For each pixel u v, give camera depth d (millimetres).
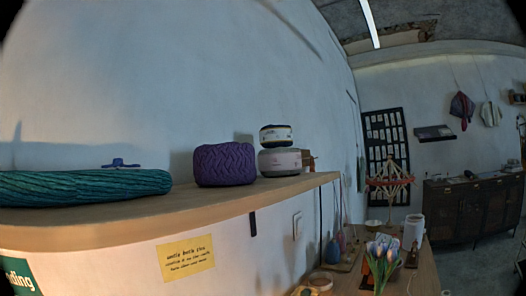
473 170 1461
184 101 391
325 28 1784
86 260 170
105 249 211
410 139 2256
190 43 402
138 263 258
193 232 377
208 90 449
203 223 137
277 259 618
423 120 2091
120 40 249
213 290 385
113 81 252
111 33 227
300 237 767
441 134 1680
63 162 170
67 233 52
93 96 220
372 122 2642
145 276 261
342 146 1463
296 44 952
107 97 245
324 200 1025
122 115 273
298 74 905
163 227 109
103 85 235
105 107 243
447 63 1636
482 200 992
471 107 1407
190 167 394
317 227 924
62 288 94
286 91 777
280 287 617
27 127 96
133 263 250
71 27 136
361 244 1029
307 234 824
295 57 908
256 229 536
